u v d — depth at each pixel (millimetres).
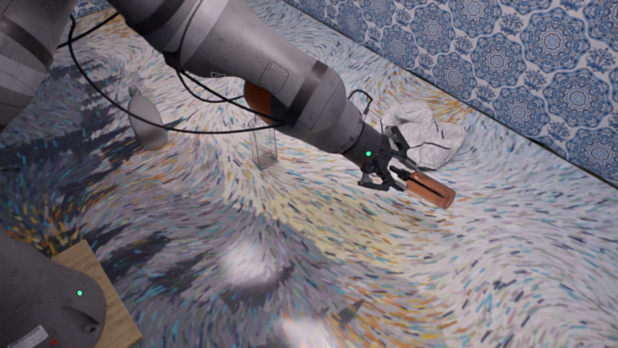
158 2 530
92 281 821
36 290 645
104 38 1488
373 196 993
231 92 1268
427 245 902
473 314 800
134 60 1392
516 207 964
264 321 798
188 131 671
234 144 1119
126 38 1485
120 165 1076
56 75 1344
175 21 549
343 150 734
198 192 1012
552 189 997
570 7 880
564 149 1053
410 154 1060
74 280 758
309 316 803
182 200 996
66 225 954
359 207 973
